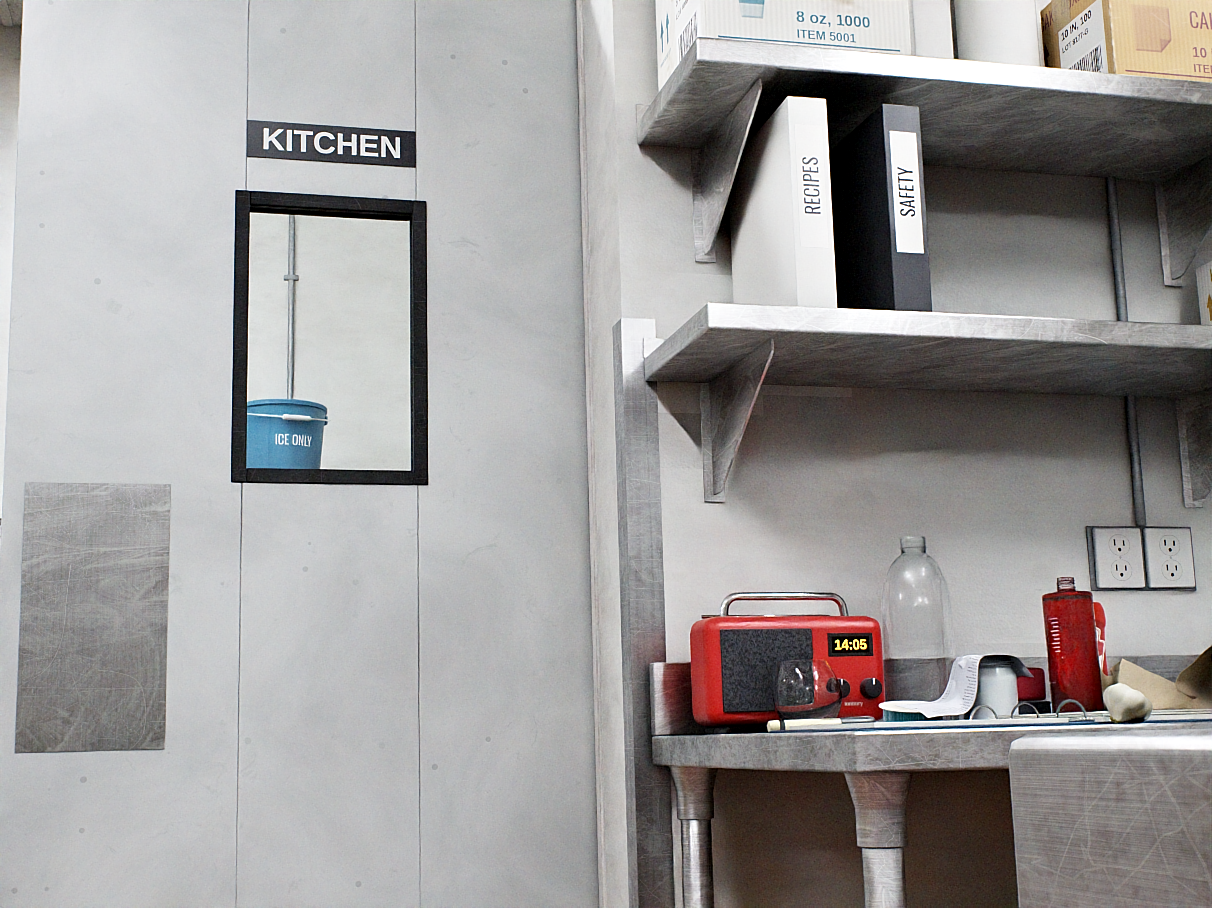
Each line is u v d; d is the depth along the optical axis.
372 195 2.398
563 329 2.436
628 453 2.204
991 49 2.307
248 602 2.243
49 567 2.183
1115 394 2.400
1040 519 2.349
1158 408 2.435
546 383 2.413
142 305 2.281
